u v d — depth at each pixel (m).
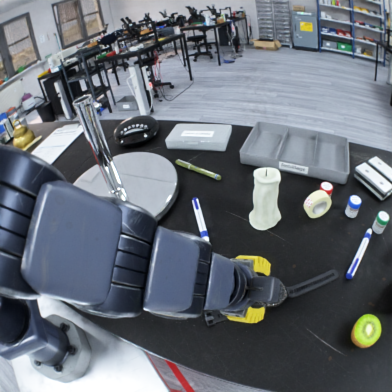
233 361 0.314
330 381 0.254
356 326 0.284
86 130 0.469
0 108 3.796
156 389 0.381
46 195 0.083
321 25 4.318
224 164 0.648
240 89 2.958
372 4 3.242
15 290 0.068
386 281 0.346
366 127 2.058
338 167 0.578
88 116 0.451
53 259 0.082
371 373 0.238
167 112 2.708
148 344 0.348
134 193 0.567
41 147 0.927
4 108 3.897
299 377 0.274
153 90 3.114
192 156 0.693
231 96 2.815
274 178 0.413
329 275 0.384
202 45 5.293
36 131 1.107
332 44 4.219
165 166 0.624
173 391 0.409
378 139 1.895
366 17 3.583
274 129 0.712
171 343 0.347
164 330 0.365
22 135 0.958
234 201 0.550
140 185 0.585
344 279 0.374
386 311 0.306
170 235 0.136
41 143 0.959
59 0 4.103
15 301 0.314
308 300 0.364
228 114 2.471
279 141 0.689
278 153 0.601
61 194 0.088
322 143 0.660
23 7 3.292
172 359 0.327
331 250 0.422
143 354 0.441
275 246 0.452
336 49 4.246
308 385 0.260
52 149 0.885
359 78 3.156
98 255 0.098
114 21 6.080
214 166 0.648
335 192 0.524
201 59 4.428
